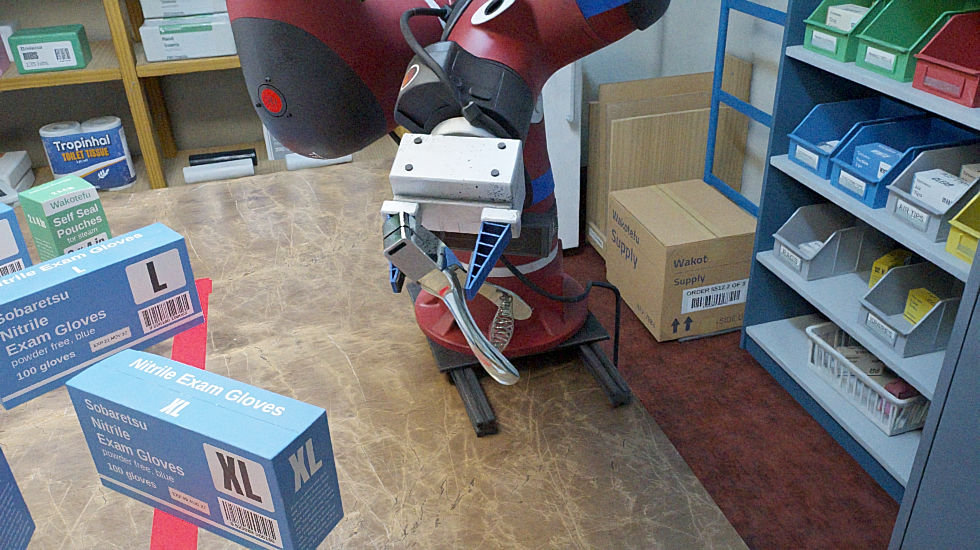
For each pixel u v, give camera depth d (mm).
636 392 2009
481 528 691
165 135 2566
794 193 1958
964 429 1260
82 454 793
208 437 626
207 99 2612
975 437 1240
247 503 645
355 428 814
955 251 1424
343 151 704
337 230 1229
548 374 884
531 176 834
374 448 786
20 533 680
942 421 1303
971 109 1341
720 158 2504
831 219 1992
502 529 689
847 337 2060
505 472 750
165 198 1365
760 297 2087
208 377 694
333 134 677
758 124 2425
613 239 2392
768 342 2053
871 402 1822
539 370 891
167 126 2555
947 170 1579
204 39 2167
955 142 1586
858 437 1732
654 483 731
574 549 667
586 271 2570
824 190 1712
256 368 913
